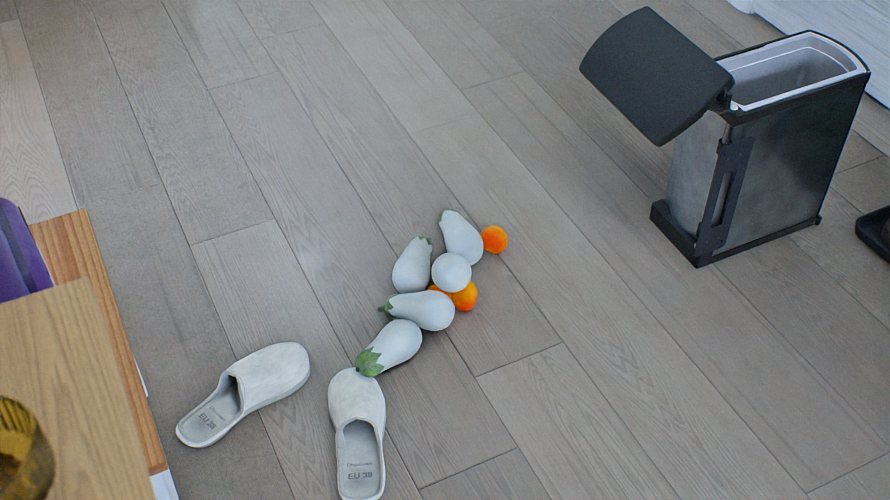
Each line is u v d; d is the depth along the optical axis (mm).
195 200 2107
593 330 1822
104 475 688
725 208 1820
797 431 1651
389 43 2554
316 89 2406
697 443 1636
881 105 2326
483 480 1590
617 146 2225
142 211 2083
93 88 2422
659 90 1716
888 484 1574
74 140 2268
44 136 2281
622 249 1979
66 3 2727
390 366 1708
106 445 706
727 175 1786
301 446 1643
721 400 1701
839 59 1822
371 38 2573
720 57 1799
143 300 1893
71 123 2317
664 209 1999
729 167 1733
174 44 2565
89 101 2381
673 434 1650
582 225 2033
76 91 2413
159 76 2456
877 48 2271
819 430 1652
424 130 2278
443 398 1712
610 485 1580
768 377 1736
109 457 699
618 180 2137
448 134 2266
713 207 1795
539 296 1887
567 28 2596
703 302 1870
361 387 1663
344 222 2049
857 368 1748
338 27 2615
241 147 2240
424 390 1725
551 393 1716
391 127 2288
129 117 2331
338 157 2209
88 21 2655
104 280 1326
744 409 1686
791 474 1590
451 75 2442
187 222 2056
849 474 1589
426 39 2566
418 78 2434
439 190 2120
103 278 1329
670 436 1647
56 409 730
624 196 2098
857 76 1749
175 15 2672
